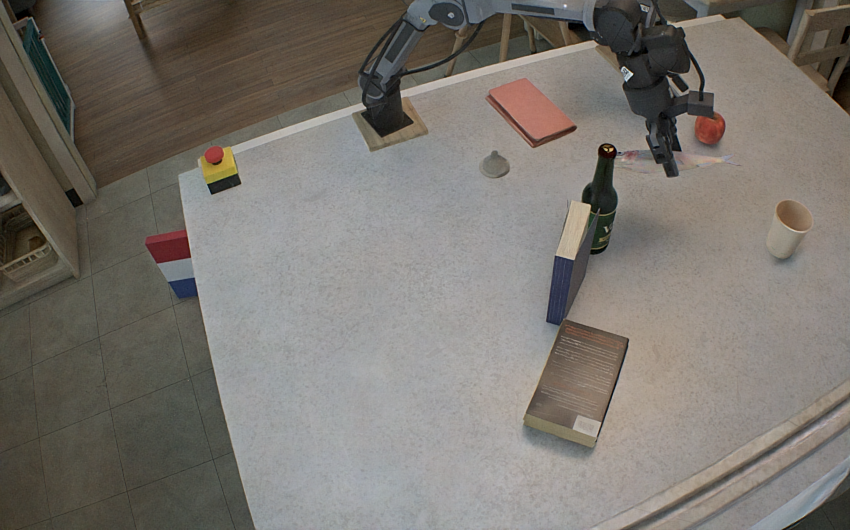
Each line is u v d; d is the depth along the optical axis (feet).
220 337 3.587
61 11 12.342
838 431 0.803
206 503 5.713
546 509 2.872
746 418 3.011
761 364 3.179
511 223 3.894
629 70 3.030
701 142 4.196
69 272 7.466
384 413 3.241
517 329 3.462
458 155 4.272
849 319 3.265
